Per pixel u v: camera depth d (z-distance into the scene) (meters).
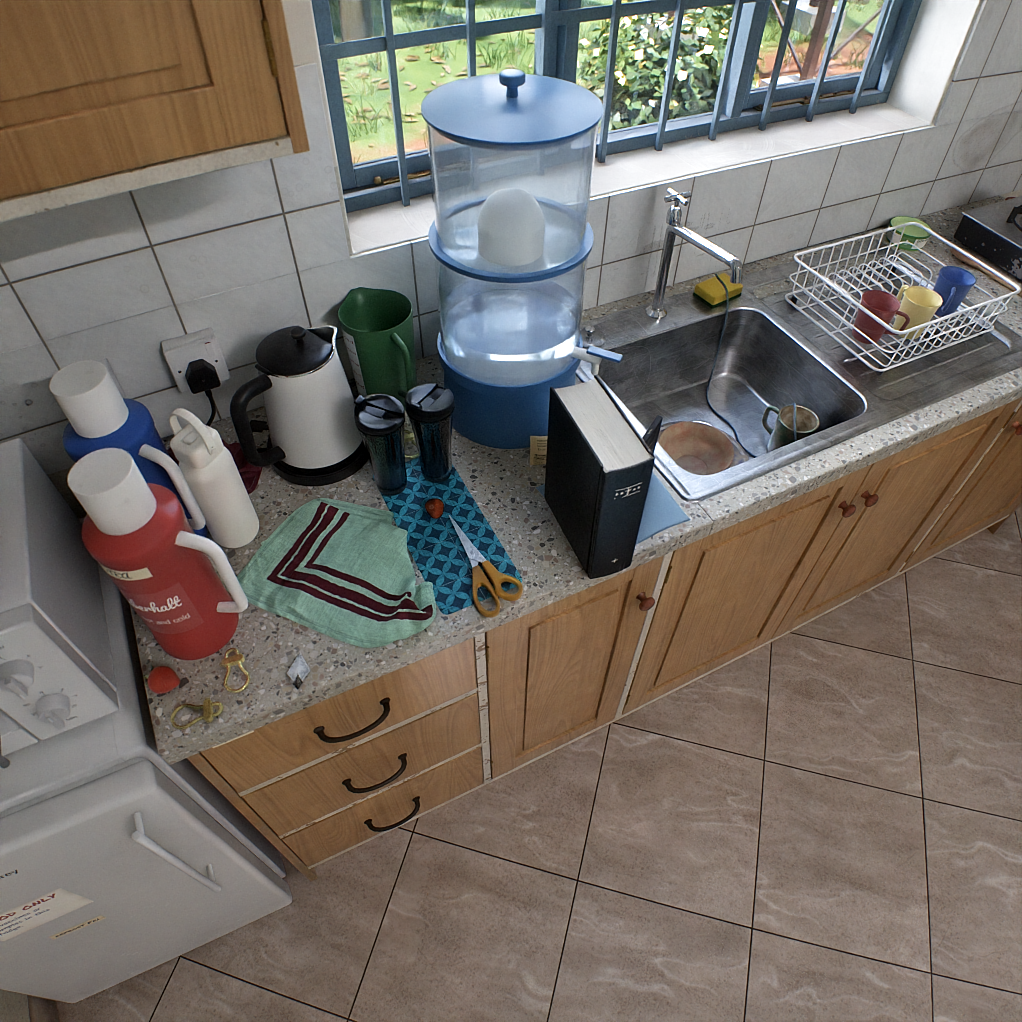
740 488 1.180
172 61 0.618
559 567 1.076
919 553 1.983
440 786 1.525
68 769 0.928
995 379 1.373
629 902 1.580
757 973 1.485
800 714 1.870
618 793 1.739
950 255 1.673
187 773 1.105
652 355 1.484
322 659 0.974
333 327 1.106
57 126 0.610
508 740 1.510
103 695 0.930
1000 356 1.425
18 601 0.795
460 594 1.042
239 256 1.080
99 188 0.664
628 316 1.482
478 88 0.919
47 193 0.645
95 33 0.576
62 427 1.141
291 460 1.152
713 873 1.619
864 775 1.763
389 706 1.115
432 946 1.520
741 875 1.615
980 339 1.463
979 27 1.413
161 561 0.813
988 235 1.625
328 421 1.108
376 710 1.133
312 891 1.589
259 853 1.407
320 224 1.104
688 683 1.823
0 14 0.535
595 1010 1.444
